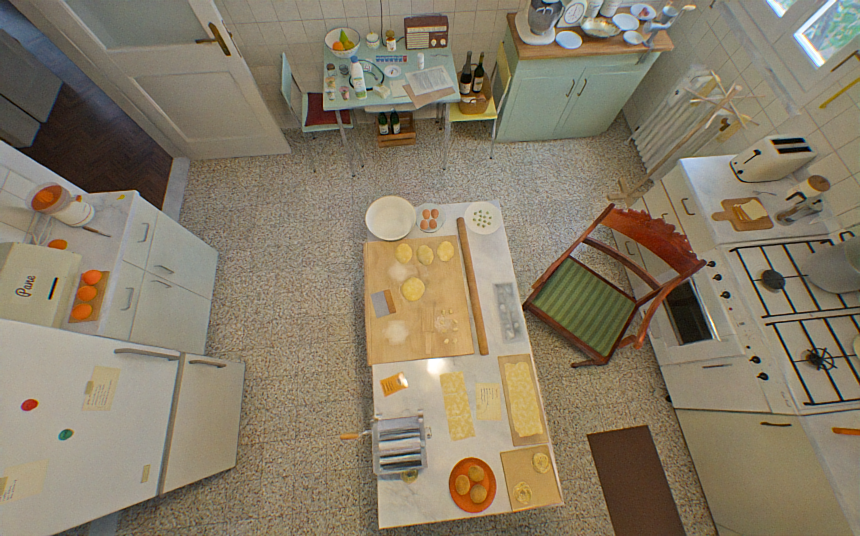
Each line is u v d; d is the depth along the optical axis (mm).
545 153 2924
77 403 1070
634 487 1982
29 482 922
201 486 1966
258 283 2444
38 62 2970
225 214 2659
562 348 2290
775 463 1485
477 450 1310
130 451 1246
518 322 1493
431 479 1271
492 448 1313
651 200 2086
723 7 2073
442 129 3014
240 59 2080
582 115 2694
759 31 1907
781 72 1821
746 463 1620
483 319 1507
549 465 1268
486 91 2484
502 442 1321
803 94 1732
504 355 1448
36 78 2942
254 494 1953
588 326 1873
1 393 879
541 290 1976
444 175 2824
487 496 1241
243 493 1955
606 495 1965
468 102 2343
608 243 2598
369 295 1524
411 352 1429
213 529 1888
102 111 3051
